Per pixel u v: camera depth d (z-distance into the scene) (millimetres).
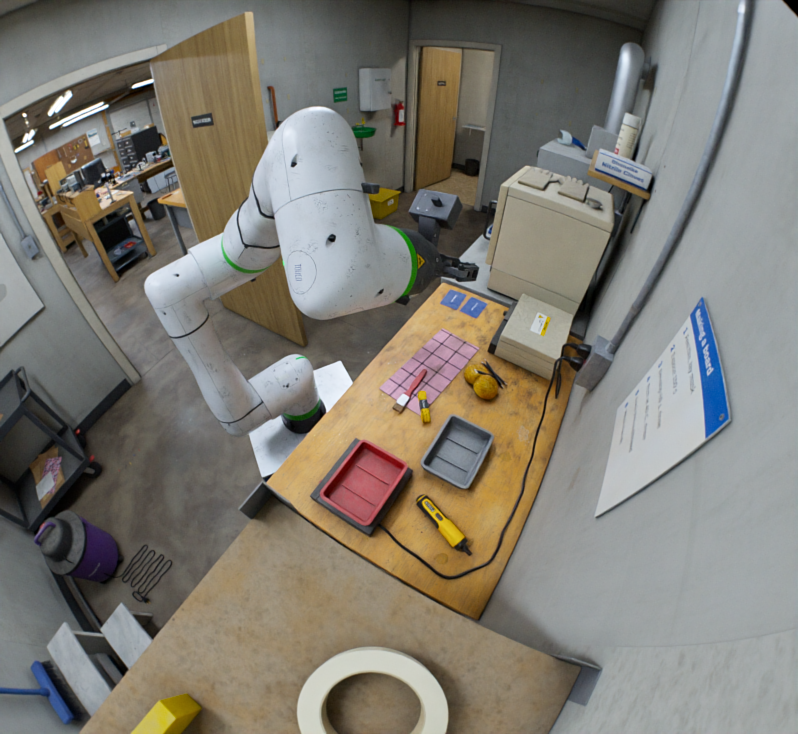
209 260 580
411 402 936
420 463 823
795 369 115
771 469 115
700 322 275
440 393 960
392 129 3327
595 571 289
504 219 1031
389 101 2809
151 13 832
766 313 159
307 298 310
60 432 1560
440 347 1071
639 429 353
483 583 633
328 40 1929
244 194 1524
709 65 262
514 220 1013
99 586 1188
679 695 85
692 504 188
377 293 352
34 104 678
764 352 155
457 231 3462
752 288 185
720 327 235
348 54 2186
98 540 1169
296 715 174
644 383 395
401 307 2592
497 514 735
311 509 743
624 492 316
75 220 2507
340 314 331
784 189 129
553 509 571
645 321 494
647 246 615
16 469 1298
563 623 279
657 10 748
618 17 1328
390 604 241
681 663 102
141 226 2996
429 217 451
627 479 325
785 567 72
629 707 112
